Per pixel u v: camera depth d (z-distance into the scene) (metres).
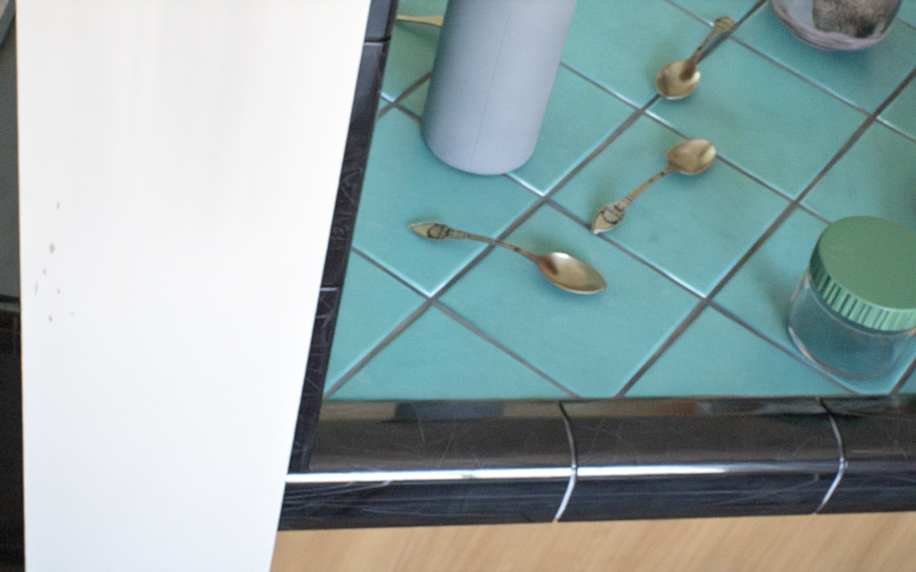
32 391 0.710
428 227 0.918
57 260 0.653
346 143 0.630
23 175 0.617
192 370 0.716
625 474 0.831
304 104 0.612
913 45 1.121
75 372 0.705
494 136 0.932
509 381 0.856
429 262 0.904
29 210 0.631
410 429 0.816
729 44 1.086
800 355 0.905
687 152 1.000
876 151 1.037
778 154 1.018
